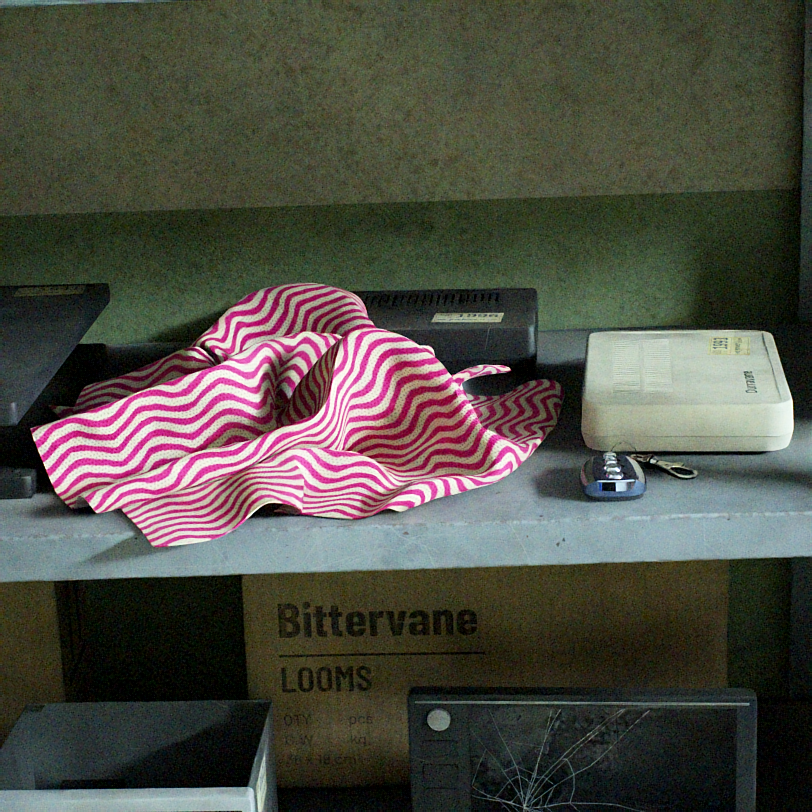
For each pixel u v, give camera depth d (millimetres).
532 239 1502
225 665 1604
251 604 1412
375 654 1421
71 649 1473
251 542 1075
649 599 1399
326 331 1295
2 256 1507
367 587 1405
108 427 1146
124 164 1486
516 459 1134
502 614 1407
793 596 1558
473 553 1076
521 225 1498
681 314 1518
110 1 992
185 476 1106
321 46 1460
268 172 1487
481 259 1506
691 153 1482
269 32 1458
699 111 1473
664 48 1460
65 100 1472
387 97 1471
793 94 1469
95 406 1258
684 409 1162
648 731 1284
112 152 1484
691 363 1253
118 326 1522
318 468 1137
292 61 1464
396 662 1422
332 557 1077
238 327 1304
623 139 1479
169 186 1491
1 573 1080
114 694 1611
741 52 1461
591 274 1509
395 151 1483
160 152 1483
